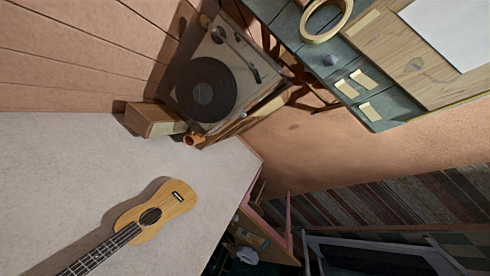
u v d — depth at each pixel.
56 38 0.270
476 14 0.183
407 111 0.260
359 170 1.002
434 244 0.933
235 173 0.852
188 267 0.378
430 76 0.224
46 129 0.376
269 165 1.344
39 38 0.258
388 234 1.122
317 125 0.990
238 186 0.782
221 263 2.506
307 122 1.011
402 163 0.871
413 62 0.225
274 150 1.243
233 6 0.406
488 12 0.179
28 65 0.285
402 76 0.237
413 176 0.873
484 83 0.205
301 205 1.389
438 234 0.960
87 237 0.297
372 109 0.280
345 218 1.230
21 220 0.258
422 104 0.242
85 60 0.331
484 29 0.186
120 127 0.532
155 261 0.342
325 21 0.254
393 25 0.217
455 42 0.200
